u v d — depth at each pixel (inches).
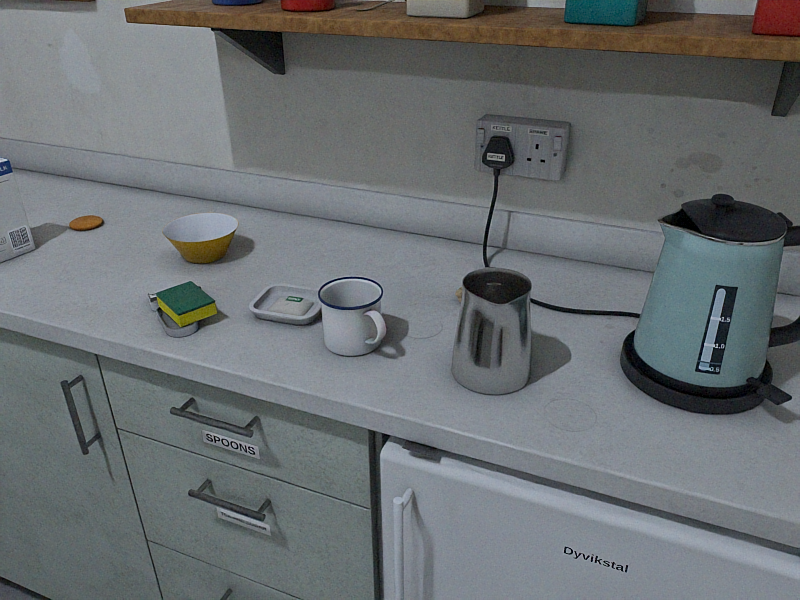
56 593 59.42
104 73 56.12
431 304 41.64
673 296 31.69
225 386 36.45
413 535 35.27
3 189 45.95
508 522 32.16
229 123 53.51
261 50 46.26
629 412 32.52
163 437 42.36
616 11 33.32
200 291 40.09
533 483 31.47
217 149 55.14
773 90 38.08
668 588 30.16
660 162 42.20
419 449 32.50
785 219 30.79
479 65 43.83
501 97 44.22
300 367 35.99
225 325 39.74
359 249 48.54
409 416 32.41
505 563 33.52
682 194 42.55
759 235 29.22
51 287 44.00
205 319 40.34
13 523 56.39
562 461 29.85
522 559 32.93
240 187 55.19
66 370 43.17
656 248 44.11
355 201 51.49
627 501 30.46
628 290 42.95
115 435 44.37
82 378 42.71
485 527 32.92
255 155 53.94
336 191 51.75
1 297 42.90
